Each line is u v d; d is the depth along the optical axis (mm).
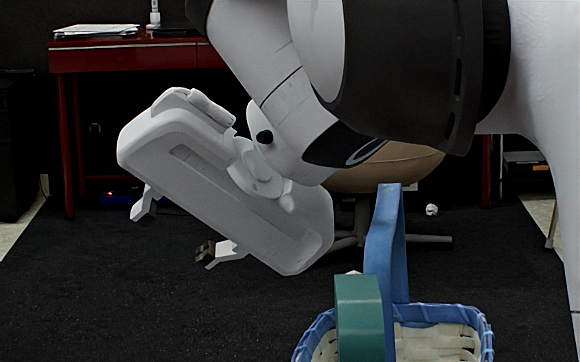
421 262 4224
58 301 3918
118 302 3900
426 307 1023
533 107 386
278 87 805
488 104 406
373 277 706
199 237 4591
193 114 939
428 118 405
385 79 400
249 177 962
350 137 803
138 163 953
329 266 4211
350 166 848
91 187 5253
